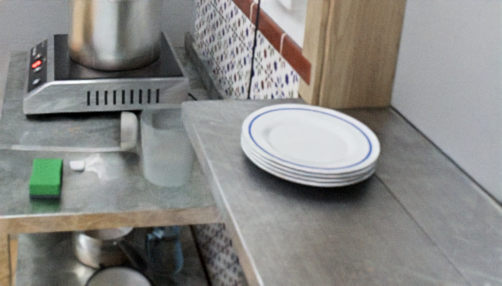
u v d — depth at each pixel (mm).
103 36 1583
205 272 1971
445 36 961
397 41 1089
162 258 1825
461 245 775
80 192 1282
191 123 1065
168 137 1493
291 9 1148
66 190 1288
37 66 1702
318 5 1078
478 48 886
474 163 900
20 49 2059
